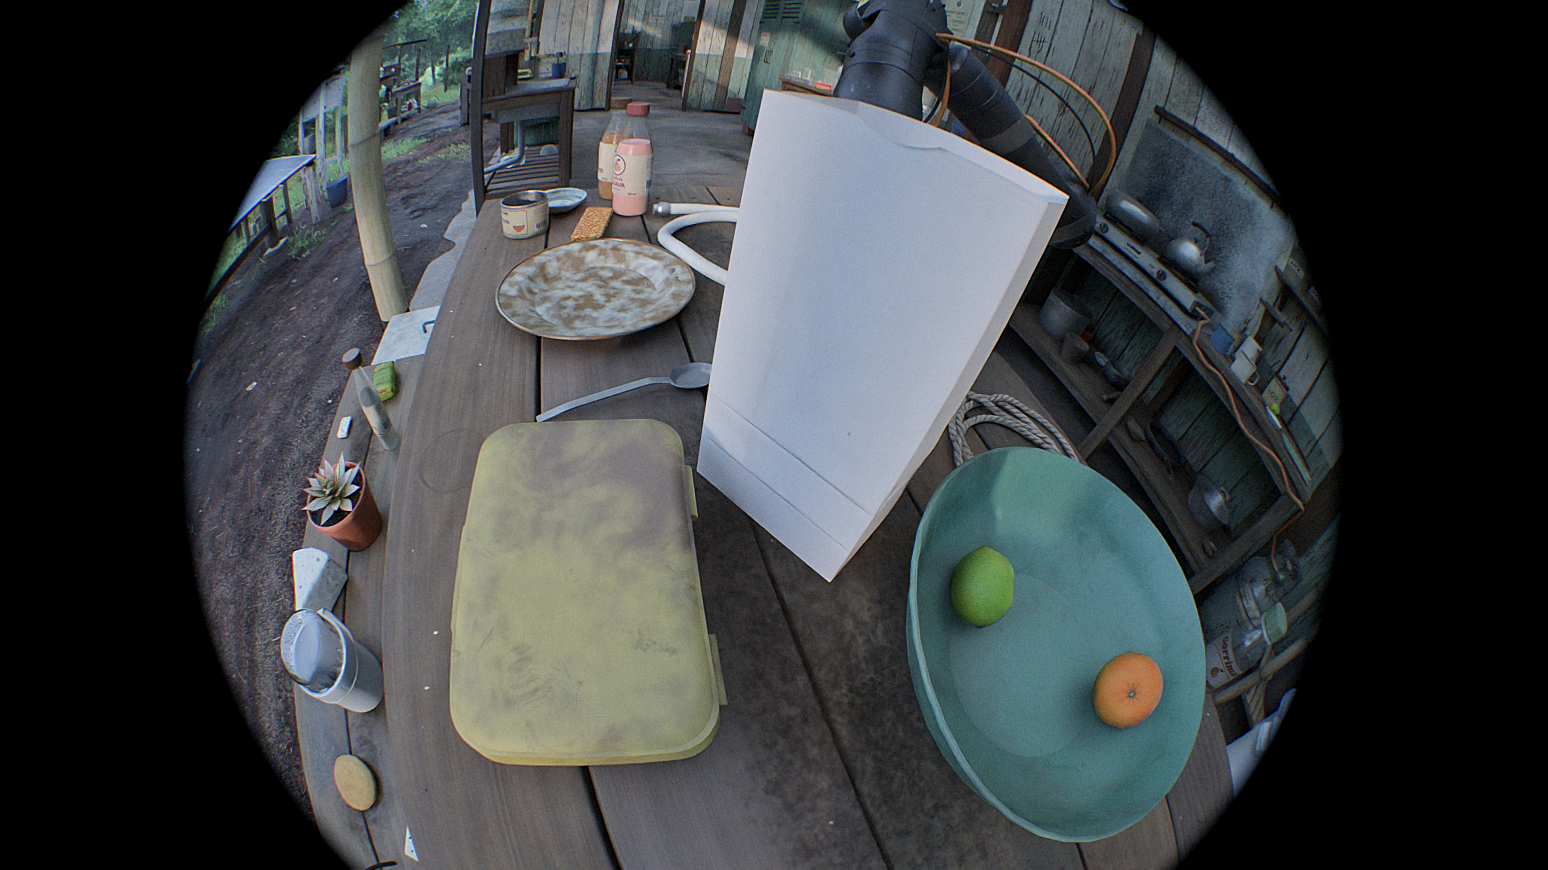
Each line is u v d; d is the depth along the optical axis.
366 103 0.580
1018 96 1.165
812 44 2.954
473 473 0.326
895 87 0.257
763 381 0.266
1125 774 0.209
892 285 0.182
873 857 0.204
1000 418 0.485
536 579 0.214
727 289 0.246
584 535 0.235
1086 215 0.404
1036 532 0.364
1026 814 0.195
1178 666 0.250
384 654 0.220
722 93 5.000
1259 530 0.850
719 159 3.423
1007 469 0.342
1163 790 0.160
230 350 1.161
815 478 0.280
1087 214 0.403
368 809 0.293
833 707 0.269
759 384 0.269
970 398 0.498
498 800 0.188
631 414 0.397
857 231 0.179
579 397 0.399
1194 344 1.021
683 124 4.379
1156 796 0.160
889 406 0.217
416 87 5.036
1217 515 1.222
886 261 0.178
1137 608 0.314
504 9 1.125
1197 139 0.945
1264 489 1.085
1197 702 0.207
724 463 0.337
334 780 0.293
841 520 0.283
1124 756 0.226
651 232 0.638
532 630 0.197
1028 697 0.285
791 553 0.340
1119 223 1.354
